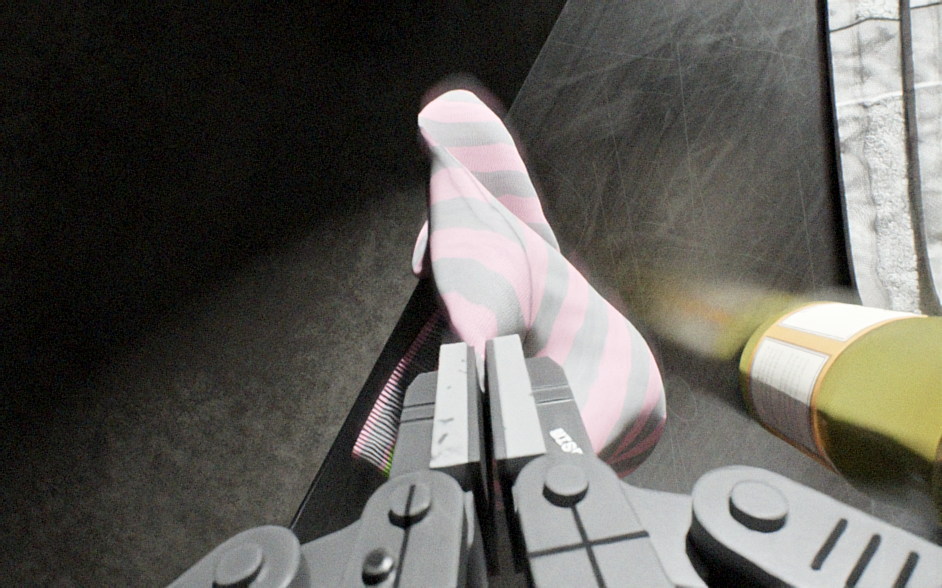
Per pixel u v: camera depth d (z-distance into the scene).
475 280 0.103
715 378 0.209
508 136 0.196
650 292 0.206
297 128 1.051
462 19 1.006
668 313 0.207
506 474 0.063
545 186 0.205
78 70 1.068
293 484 1.138
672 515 0.054
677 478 0.214
